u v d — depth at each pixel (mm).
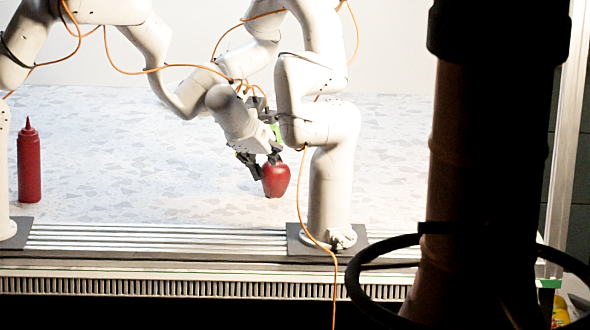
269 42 3408
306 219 3385
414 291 1452
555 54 1327
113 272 3073
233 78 3377
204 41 4254
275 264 3101
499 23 1303
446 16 1331
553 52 1324
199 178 3608
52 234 3142
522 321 1419
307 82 3015
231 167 3690
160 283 3059
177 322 3963
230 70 3365
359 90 4325
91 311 3745
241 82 3237
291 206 3457
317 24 3043
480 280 1398
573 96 2993
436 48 1345
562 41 1330
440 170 1388
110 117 4024
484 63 1314
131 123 3983
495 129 1345
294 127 2997
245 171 3667
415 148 3884
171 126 3973
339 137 3039
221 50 4266
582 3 2925
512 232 1386
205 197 3489
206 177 3616
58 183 3537
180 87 3211
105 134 3889
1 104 3004
